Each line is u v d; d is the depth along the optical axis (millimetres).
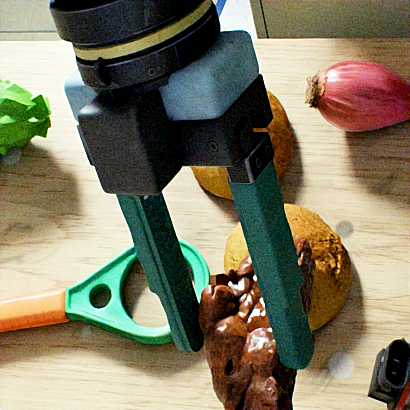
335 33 682
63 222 578
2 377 542
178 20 345
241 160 365
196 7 352
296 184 553
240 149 364
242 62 361
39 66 634
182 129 363
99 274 544
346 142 558
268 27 712
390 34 655
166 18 341
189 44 349
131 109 345
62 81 624
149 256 431
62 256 567
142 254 433
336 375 500
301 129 569
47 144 605
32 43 644
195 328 455
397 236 526
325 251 509
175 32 346
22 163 603
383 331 504
